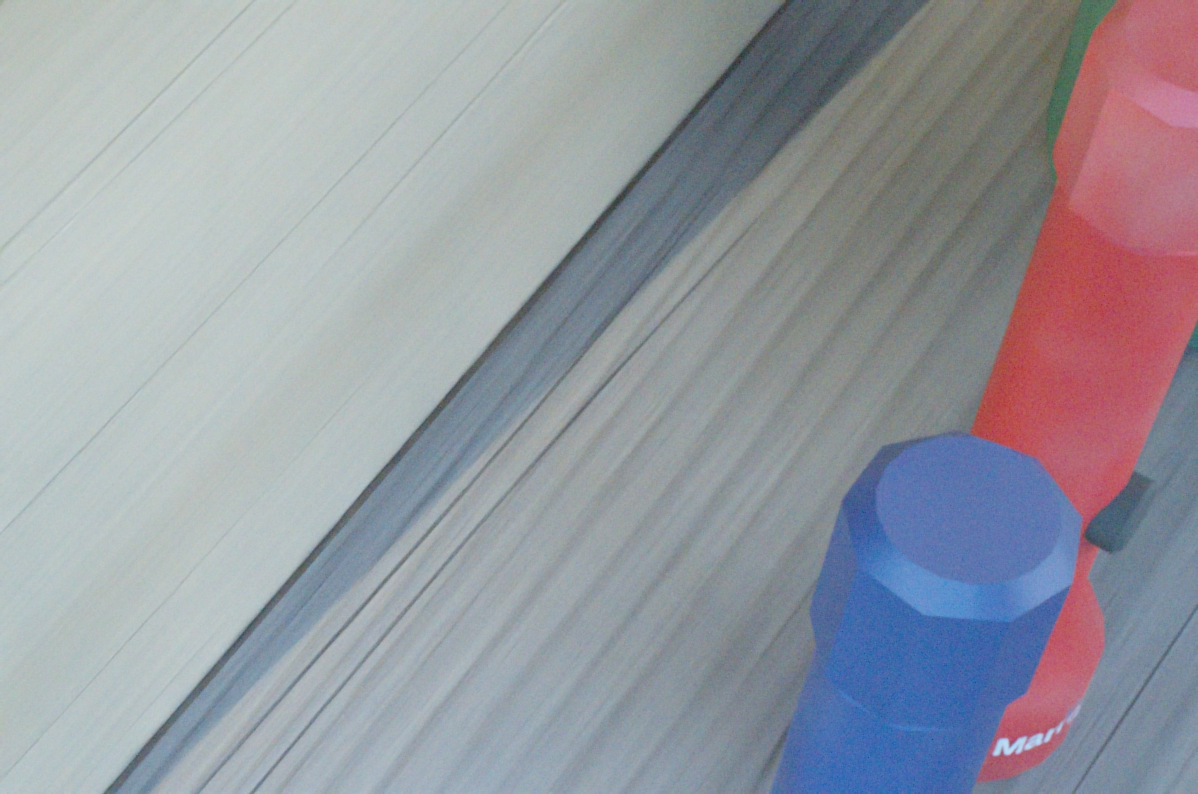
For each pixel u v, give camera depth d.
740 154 0.566
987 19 0.584
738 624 0.509
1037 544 0.337
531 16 0.478
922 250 0.553
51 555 0.428
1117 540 0.443
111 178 0.383
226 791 0.493
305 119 0.425
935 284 0.549
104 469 0.428
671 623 0.510
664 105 0.559
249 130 0.411
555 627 0.510
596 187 0.550
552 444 0.530
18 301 0.379
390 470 0.528
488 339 0.543
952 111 0.571
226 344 0.442
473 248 0.511
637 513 0.522
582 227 0.555
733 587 0.514
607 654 0.507
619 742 0.497
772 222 0.557
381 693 0.503
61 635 0.446
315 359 0.475
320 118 0.429
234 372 0.450
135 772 0.496
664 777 0.494
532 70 0.491
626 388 0.537
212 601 0.492
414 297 0.499
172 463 0.448
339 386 0.491
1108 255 0.398
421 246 0.490
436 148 0.473
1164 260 0.396
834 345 0.541
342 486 0.517
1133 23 0.380
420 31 0.443
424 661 0.506
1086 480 0.434
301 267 0.451
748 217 0.558
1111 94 0.379
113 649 0.466
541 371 0.539
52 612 0.439
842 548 0.346
